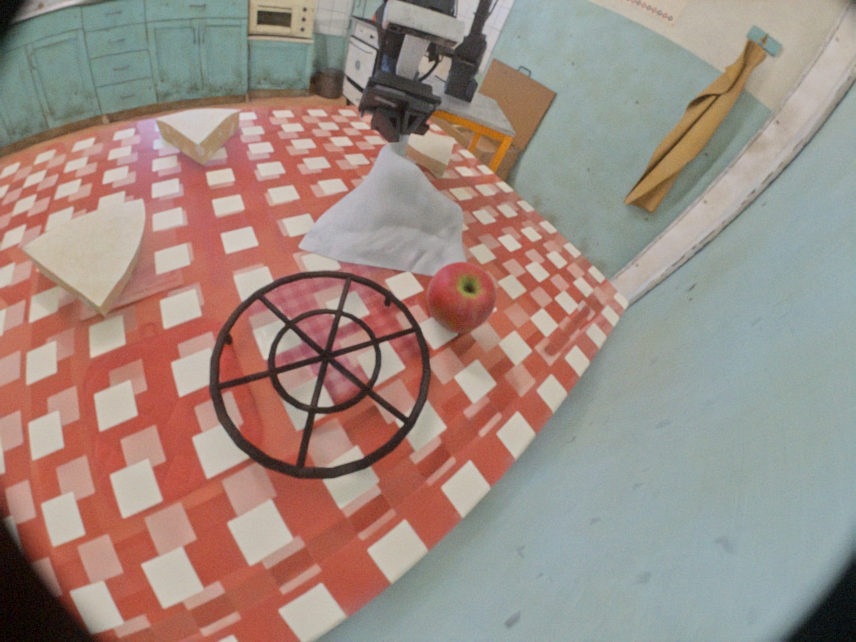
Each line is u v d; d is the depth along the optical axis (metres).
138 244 0.187
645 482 0.111
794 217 0.166
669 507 0.085
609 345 0.407
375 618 0.131
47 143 0.907
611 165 1.402
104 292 0.151
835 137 0.148
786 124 0.629
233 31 1.398
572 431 0.240
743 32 0.688
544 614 0.076
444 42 0.270
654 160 1.157
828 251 0.098
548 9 1.291
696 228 1.040
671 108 1.074
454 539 0.194
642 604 0.054
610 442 0.173
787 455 0.056
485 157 1.572
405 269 0.312
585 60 1.282
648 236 1.373
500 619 0.086
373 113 0.353
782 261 0.147
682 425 0.125
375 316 0.378
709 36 0.807
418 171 0.325
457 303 0.237
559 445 0.233
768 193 0.272
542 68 1.476
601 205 1.521
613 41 1.136
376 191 0.304
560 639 0.060
